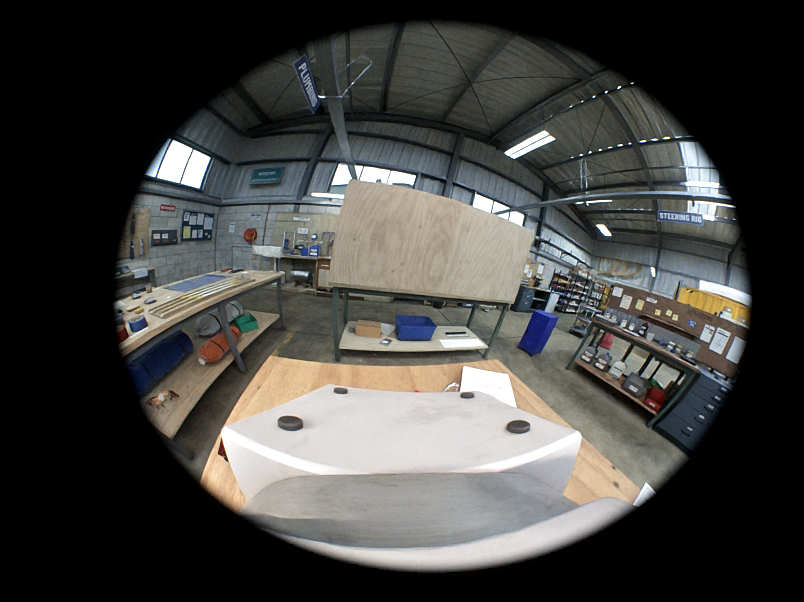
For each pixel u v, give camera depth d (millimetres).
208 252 1894
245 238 2318
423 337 1819
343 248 1098
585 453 180
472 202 3899
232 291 709
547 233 5159
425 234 1241
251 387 246
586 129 1503
